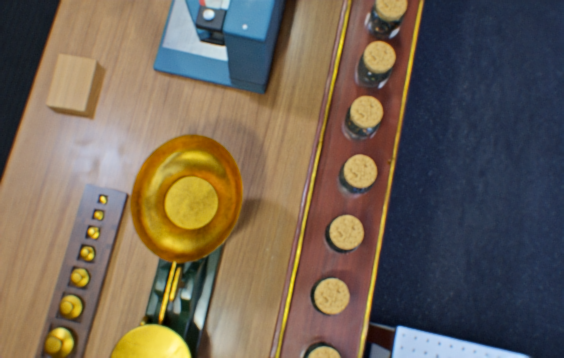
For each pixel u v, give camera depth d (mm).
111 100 989
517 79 2041
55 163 960
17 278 916
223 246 945
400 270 1871
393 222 1904
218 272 935
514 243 1911
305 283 811
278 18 933
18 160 957
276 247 949
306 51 1028
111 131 977
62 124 975
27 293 912
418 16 884
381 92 880
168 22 1002
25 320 903
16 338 896
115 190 933
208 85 1004
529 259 1902
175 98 996
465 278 1877
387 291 1854
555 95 2035
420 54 2041
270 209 963
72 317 877
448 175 1950
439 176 1947
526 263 1899
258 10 784
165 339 767
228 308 924
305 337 795
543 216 1937
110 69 1001
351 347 796
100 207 926
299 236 803
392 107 876
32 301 910
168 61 986
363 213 838
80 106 952
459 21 2078
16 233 931
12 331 898
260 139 988
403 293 1855
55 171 957
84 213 922
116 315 912
